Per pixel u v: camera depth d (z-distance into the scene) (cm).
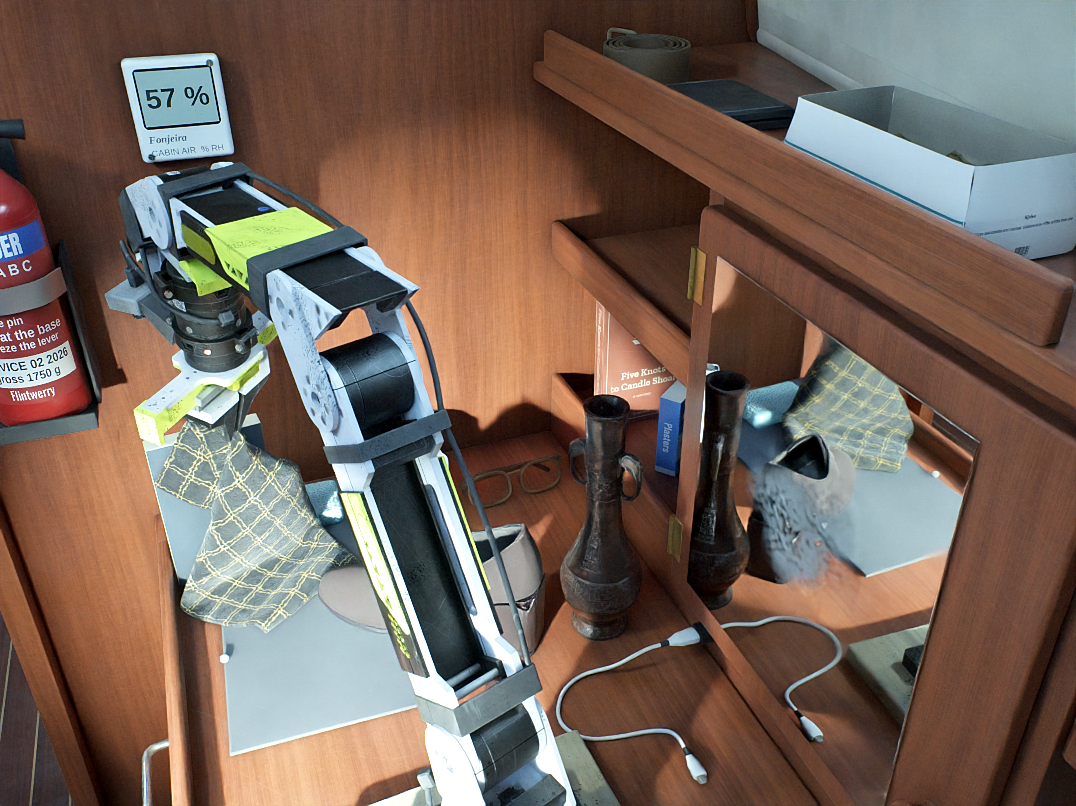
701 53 108.0
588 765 82.2
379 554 63.3
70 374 95.2
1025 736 56.6
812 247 64.1
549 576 105.0
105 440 108.6
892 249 57.3
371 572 65.4
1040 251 57.7
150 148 94.1
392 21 98.2
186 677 93.2
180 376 84.4
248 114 97.5
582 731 87.4
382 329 66.4
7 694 195.9
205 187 75.3
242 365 86.2
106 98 92.4
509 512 114.7
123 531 114.8
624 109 87.2
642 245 116.6
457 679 68.6
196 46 93.0
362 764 84.5
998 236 55.9
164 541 106.4
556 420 127.3
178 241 74.5
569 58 96.7
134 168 96.2
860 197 59.2
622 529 92.4
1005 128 61.7
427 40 100.3
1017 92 64.6
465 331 118.4
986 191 54.6
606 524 90.7
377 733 87.3
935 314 54.6
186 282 78.9
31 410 94.1
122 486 112.0
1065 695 53.1
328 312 57.6
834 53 92.3
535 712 67.1
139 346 104.9
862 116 70.6
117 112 93.3
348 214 106.1
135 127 93.2
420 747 86.0
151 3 90.0
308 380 62.7
